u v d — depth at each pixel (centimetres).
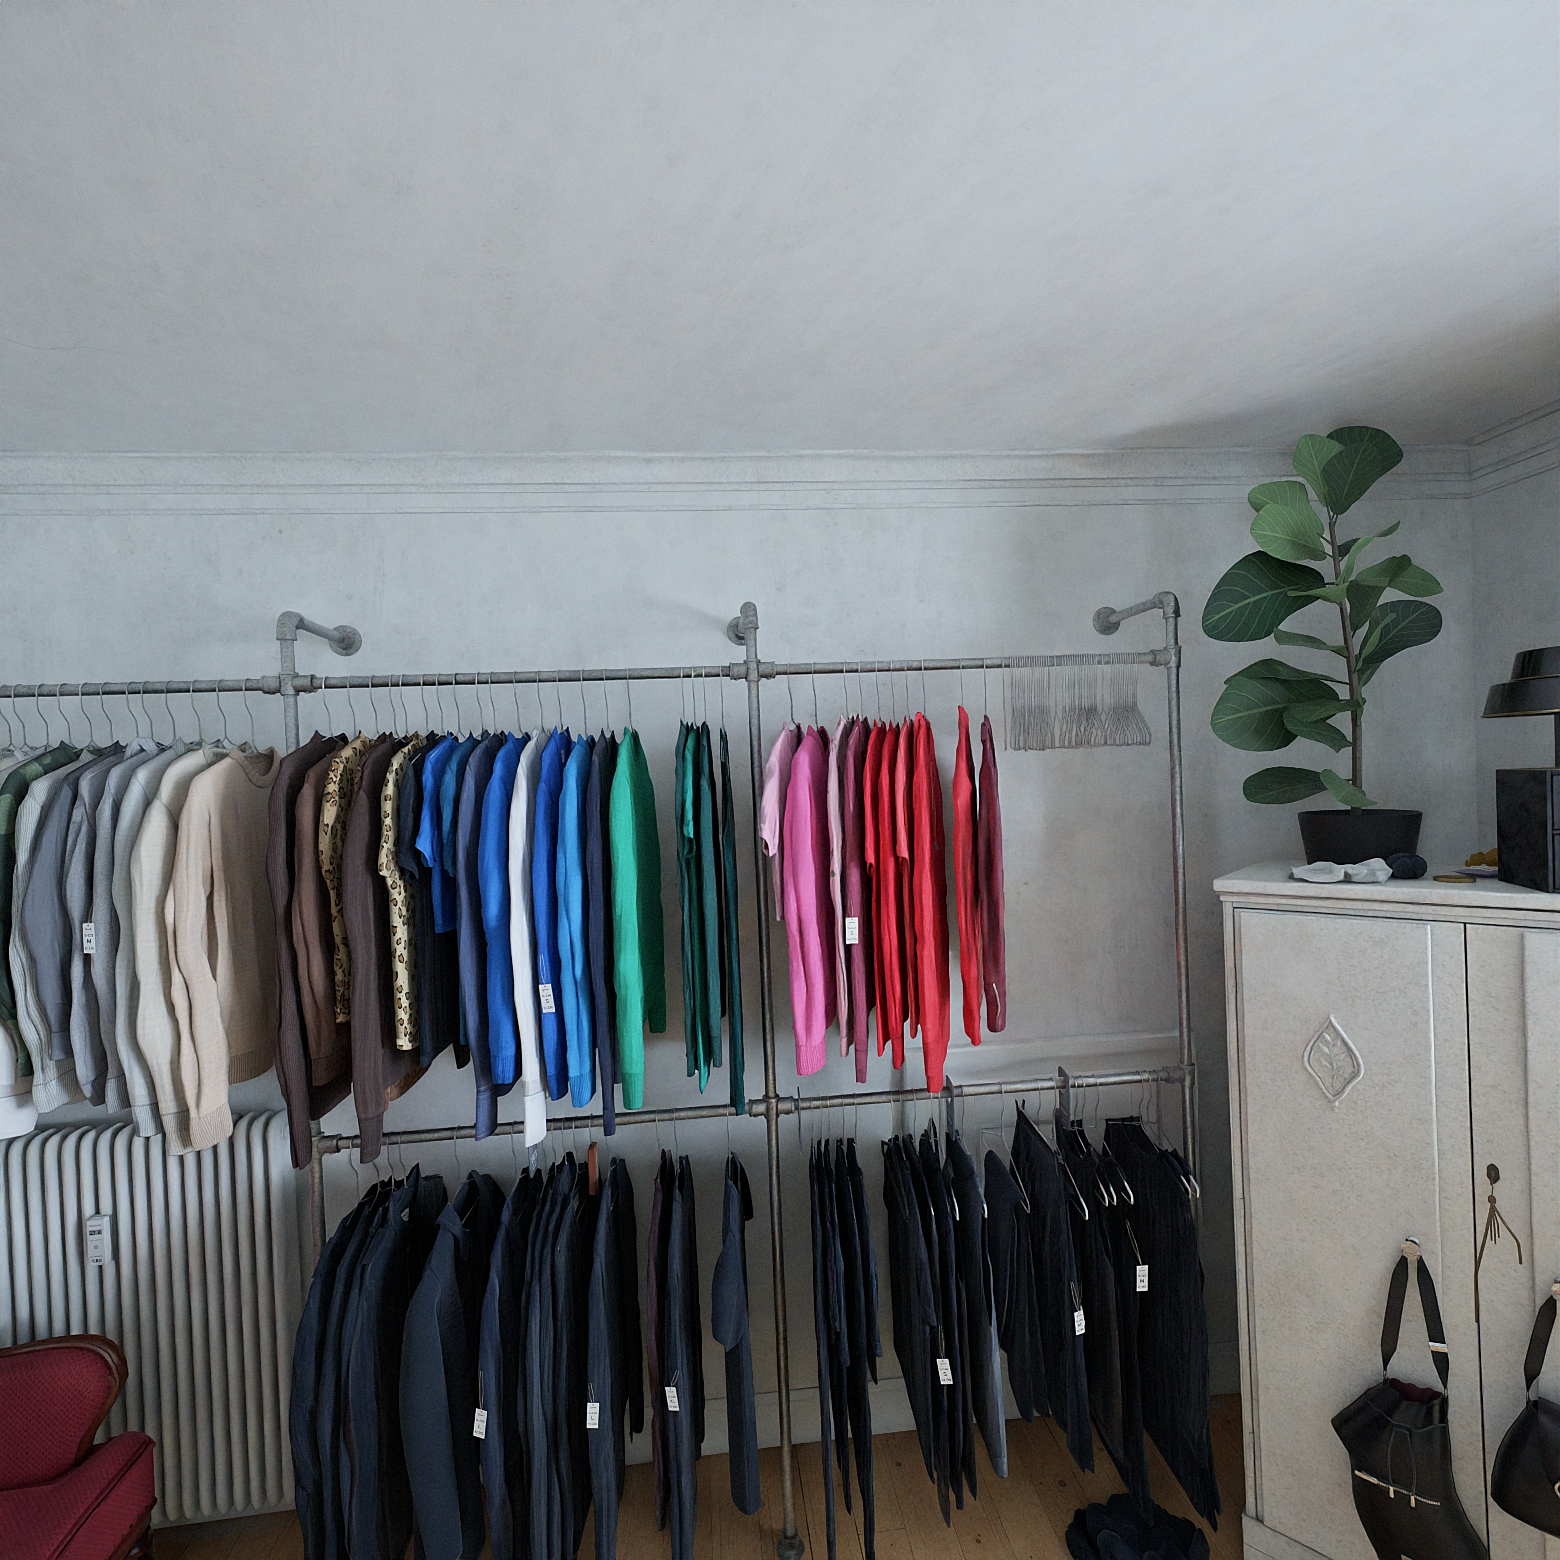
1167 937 253.8
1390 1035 176.3
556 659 234.5
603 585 235.3
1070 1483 227.2
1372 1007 178.1
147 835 168.4
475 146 117.3
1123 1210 204.2
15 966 166.2
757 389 193.3
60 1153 214.1
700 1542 214.4
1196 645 252.9
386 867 173.3
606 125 114.5
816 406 203.6
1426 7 102.9
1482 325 180.5
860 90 110.5
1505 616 251.4
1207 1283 257.2
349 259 140.8
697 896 184.6
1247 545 253.8
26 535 220.7
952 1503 222.4
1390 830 192.2
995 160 124.2
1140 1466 199.4
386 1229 190.1
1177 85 112.3
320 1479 177.1
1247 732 198.7
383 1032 181.0
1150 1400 219.3
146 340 163.5
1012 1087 213.5
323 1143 196.9
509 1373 186.9
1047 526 247.6
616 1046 189.6
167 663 224.6
